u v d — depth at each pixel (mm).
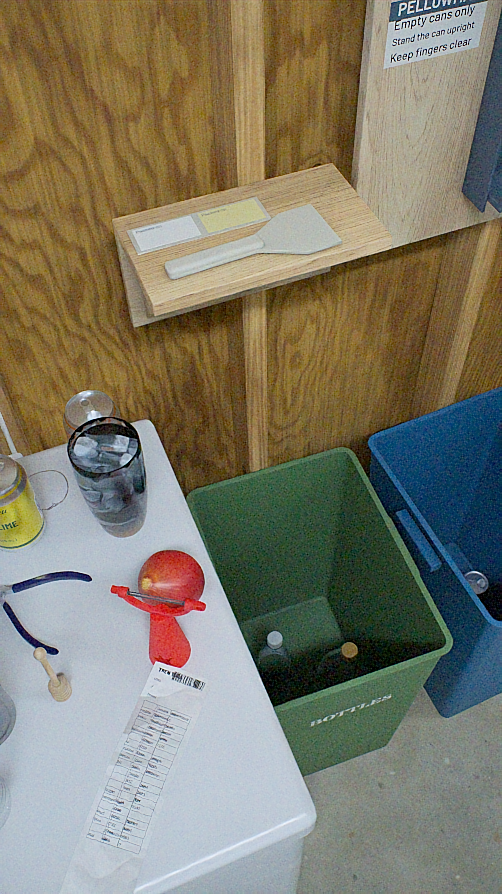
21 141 961
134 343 1279
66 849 741
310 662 1725
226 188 1076
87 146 998
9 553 936
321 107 1085
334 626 1775
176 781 776
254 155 994
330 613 1794
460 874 1476
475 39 966
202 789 771
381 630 1496
